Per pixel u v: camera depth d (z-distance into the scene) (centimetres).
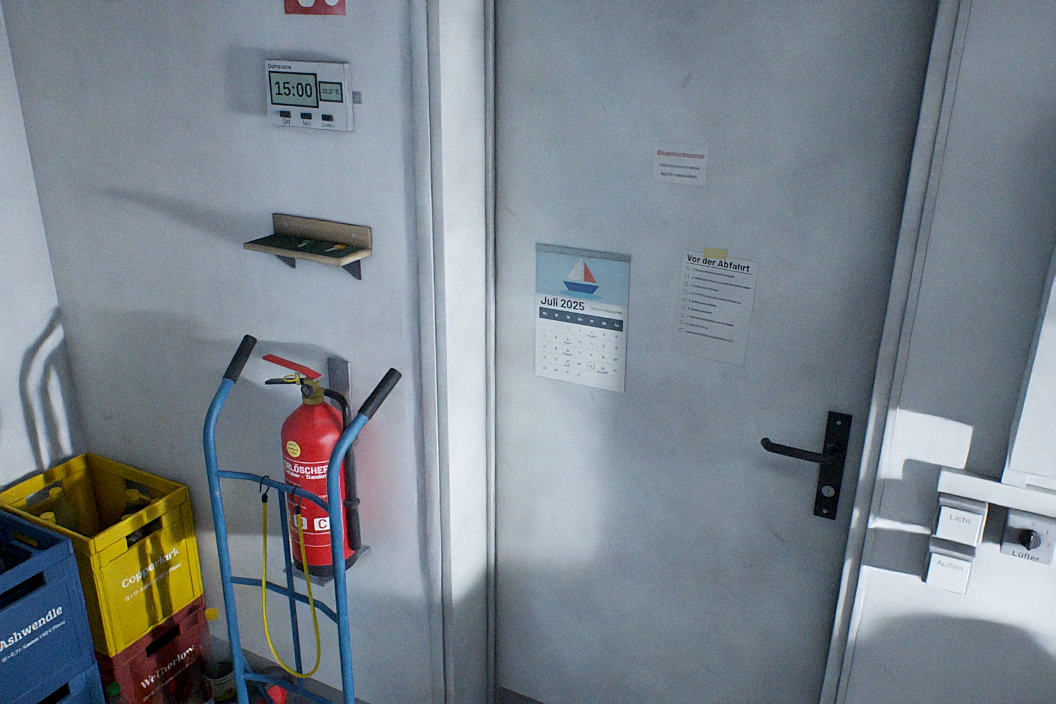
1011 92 122.0
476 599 216.5
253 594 240.1
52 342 239.7
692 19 156.0
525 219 184.5
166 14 188.7
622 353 183.6
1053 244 125.5
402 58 165.2
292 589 199.4
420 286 179.5
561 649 218.3
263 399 213.2
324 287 192.5
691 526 189.5
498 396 202.5
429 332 182.2
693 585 194.1
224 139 192.3
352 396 199.0
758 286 165.9
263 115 185.1
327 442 188.4
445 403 187.0
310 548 196.8
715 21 154.3
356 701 233.9
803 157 154.7
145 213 211.7
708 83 158.3
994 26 120.5
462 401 192.2
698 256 169.4
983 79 123.0
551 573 212.0
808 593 181.5
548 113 174.5
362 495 207.8
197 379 222.3
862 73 146.2
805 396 168.4
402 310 184.4
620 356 184.0
